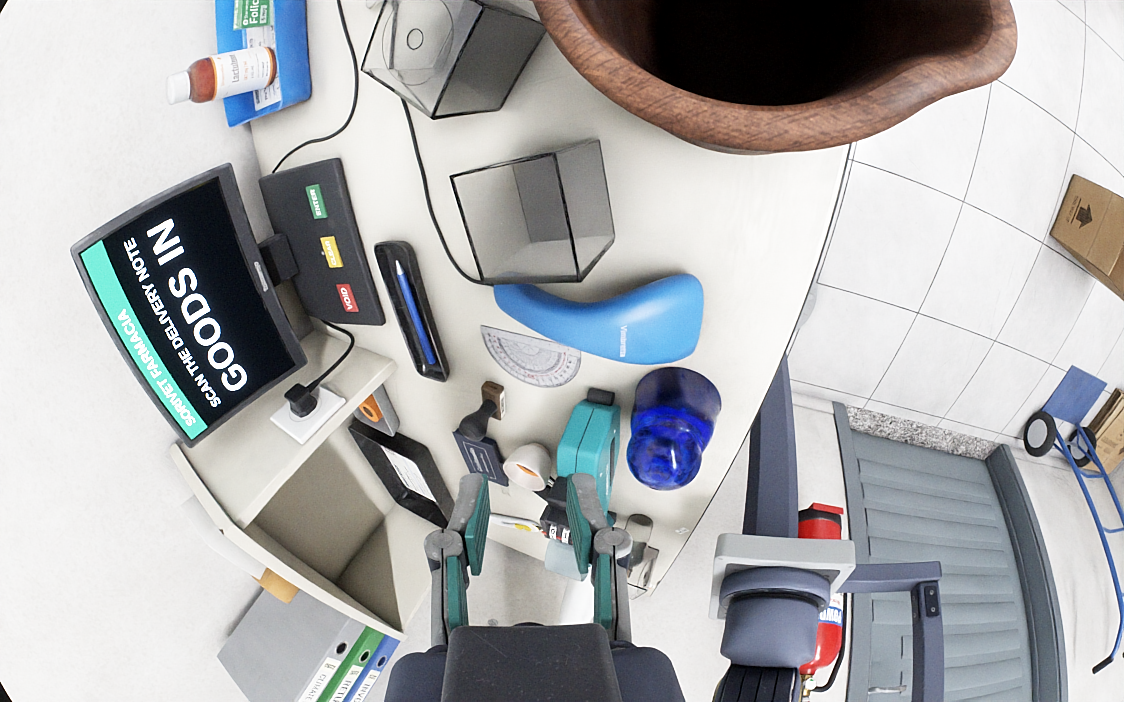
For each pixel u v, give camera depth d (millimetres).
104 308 178
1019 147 479
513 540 772
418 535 796
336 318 445
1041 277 610
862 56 84
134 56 137
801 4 124
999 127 492
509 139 258
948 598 650
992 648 439
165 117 220
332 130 305
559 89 223
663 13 158
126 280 197
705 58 172
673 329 259
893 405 1140
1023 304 692
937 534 840
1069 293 553
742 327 280
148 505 277
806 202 208
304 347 521
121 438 244
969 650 479
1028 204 542
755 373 300
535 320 282
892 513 948
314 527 602
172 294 250
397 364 506
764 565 316
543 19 68
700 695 553
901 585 299
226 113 285
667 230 259
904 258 861
